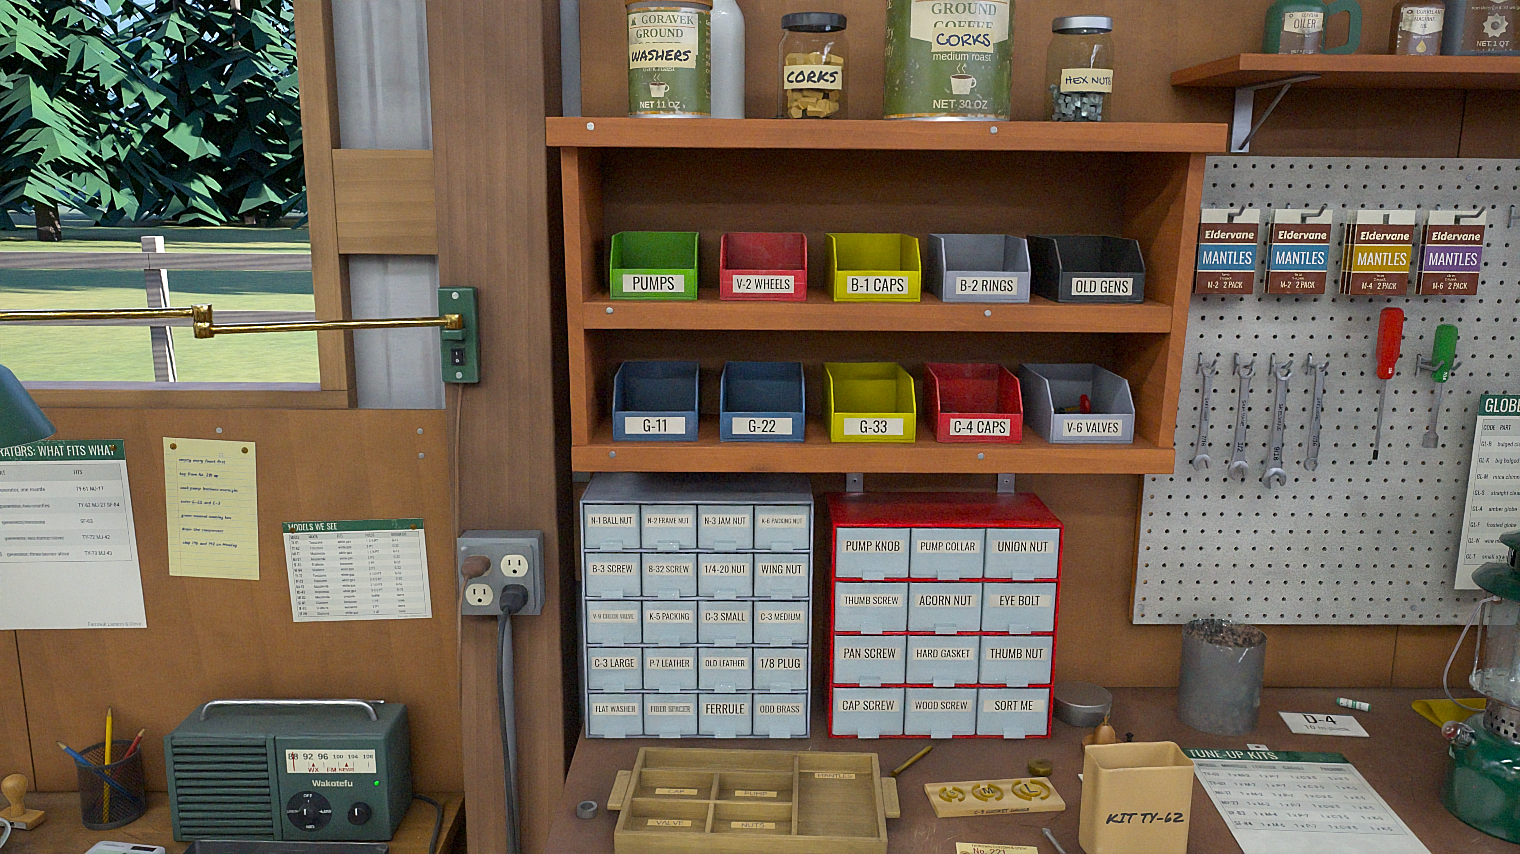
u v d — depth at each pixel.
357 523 1.640
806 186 1.542
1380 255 1.500
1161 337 1.410
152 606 1.662
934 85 1.310
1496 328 1.586
